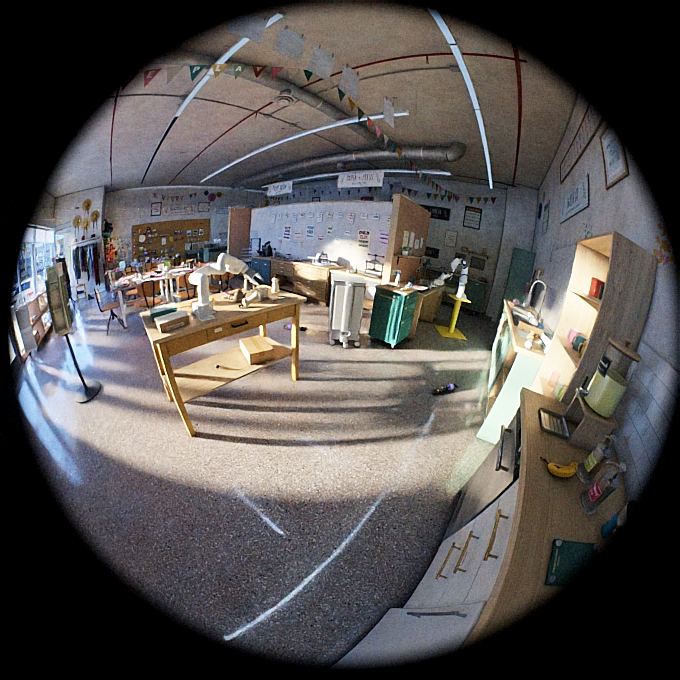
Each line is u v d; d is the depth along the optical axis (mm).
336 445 1590
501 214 4708
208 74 888
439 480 1318
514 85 848
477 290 5344
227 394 1919
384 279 3478
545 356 1226
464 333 4091
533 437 577
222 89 1480
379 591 615
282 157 4946
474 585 278
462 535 649
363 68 1347
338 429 1745
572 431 566
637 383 382
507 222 4212
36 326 1327
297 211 5046
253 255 6254
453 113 1977
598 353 609
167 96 1129
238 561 674
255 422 1680
